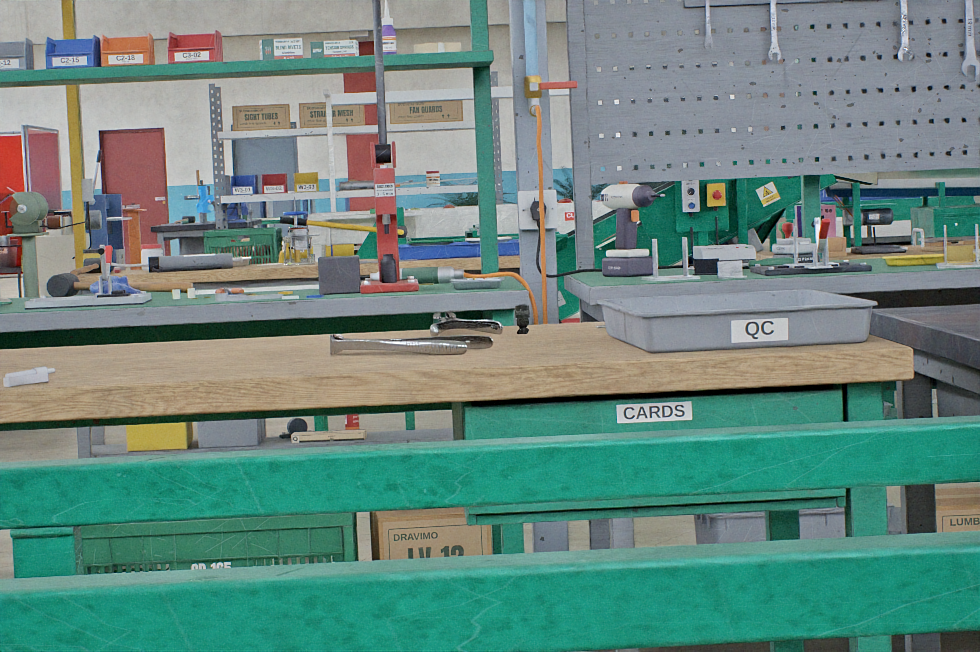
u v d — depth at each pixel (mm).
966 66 5613
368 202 37256
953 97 5656
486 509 2936
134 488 1568
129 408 2883
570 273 5522
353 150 37201
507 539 4990
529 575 1076
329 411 3607
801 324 2998
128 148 37265
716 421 2940
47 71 5346
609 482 1579
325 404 2892
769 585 1080
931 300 5621
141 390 2883
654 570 1078
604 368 2901
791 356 2908
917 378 3637
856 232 10403
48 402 2880
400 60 5372
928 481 1587
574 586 1077
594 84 5624
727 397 2939
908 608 1083
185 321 4900
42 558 1568
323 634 1074
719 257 5412
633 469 1579
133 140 37261
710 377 2906
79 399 2881
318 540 5140
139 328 5559
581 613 1078
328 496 1573
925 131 5658
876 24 5780
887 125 5654
